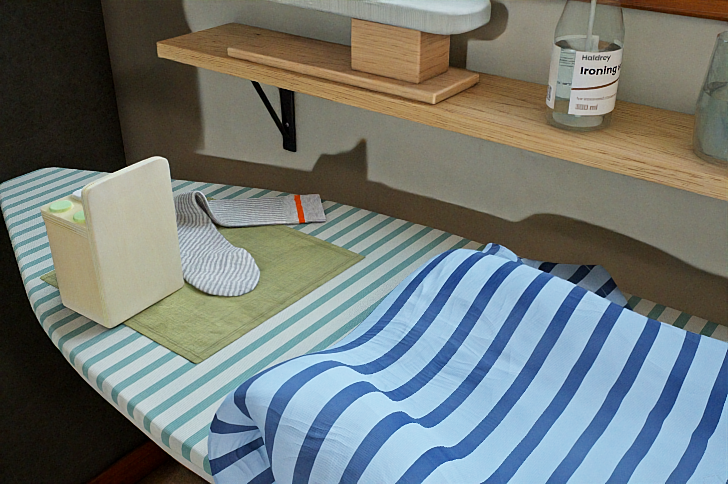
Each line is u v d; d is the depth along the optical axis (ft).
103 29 4.314
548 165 2.948
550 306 1.940
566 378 1.846
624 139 2.354
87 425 5.080
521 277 2.018
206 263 2.464
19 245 2.616
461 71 2.833
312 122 3.620
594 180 2.855
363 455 1.392
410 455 1.411
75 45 4.209
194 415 1.884
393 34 2.680
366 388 1.570
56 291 2.367
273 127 3.794
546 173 2.966
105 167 4.595
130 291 2.198
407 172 3.384
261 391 1.491
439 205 3.345
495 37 2.879
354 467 1.380
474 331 1.951
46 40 4.069
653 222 2.776
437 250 2.575
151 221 2.188
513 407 1.799
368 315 2.089
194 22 3.854
